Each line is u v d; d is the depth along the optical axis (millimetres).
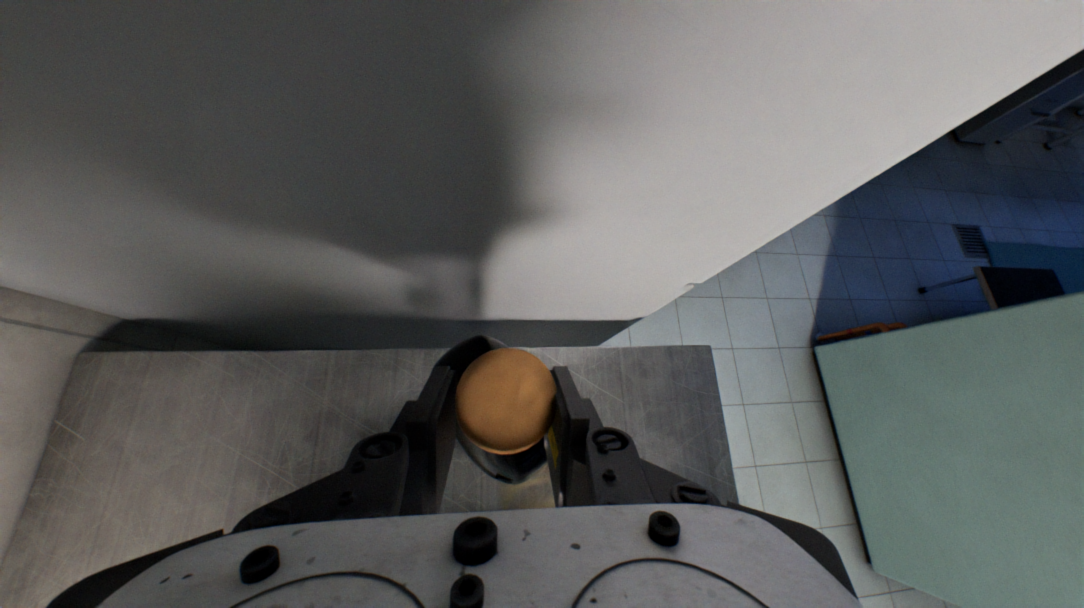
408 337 396
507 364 111
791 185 147
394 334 379
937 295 1591
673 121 111
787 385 1323
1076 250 1844
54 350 241
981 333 898
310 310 285
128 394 251
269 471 251
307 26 80
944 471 967
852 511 1215
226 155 117
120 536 227
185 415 253
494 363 110
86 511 228
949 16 84
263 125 106
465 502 266
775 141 122
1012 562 838
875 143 125
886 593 1151
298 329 341
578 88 99
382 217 158
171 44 82
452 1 76
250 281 222
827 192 153
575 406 101
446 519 55
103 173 123
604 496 71
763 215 170
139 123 103
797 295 1457
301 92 96
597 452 85
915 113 112
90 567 220
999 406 864
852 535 1190
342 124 107
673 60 92
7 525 218
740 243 199
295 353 278
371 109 102
